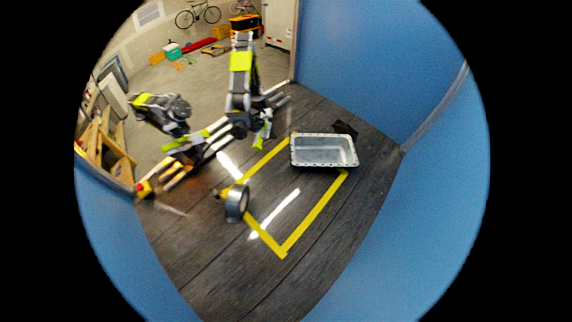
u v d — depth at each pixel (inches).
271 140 31.33
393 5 14.05
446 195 9.88
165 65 125.48
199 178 26.45
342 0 19.49
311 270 19.27
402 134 29.78
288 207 24.22
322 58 32.47
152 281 13.26
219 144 29.70
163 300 11.96
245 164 28.23
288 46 87.90
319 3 22.75
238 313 15.59
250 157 29.07
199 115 80.47
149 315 7.40
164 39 128.65
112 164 56.36
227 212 19.82
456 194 8.41
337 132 32.79
